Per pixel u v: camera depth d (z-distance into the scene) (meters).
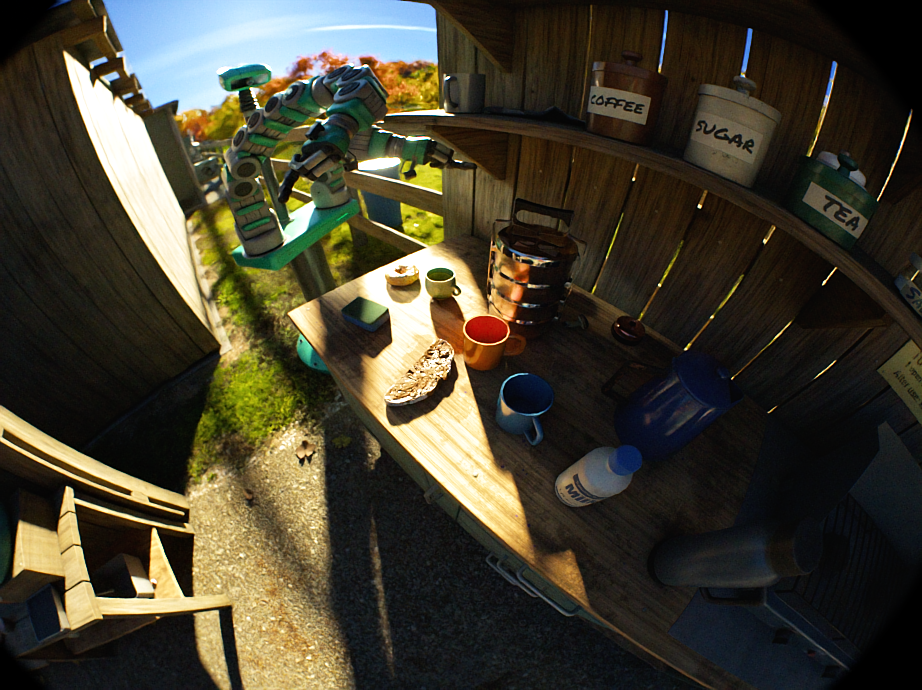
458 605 0.859
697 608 0.238
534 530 0.376
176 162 3.545
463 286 0.751
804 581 0.155
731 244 0.393
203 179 5.339
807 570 0.090
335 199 1.145
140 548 0.689
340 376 0.576
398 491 1.194
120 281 1.042
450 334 0.641
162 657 0.486
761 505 0.324
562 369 0.569
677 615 0.241
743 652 0.144
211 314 2.048
